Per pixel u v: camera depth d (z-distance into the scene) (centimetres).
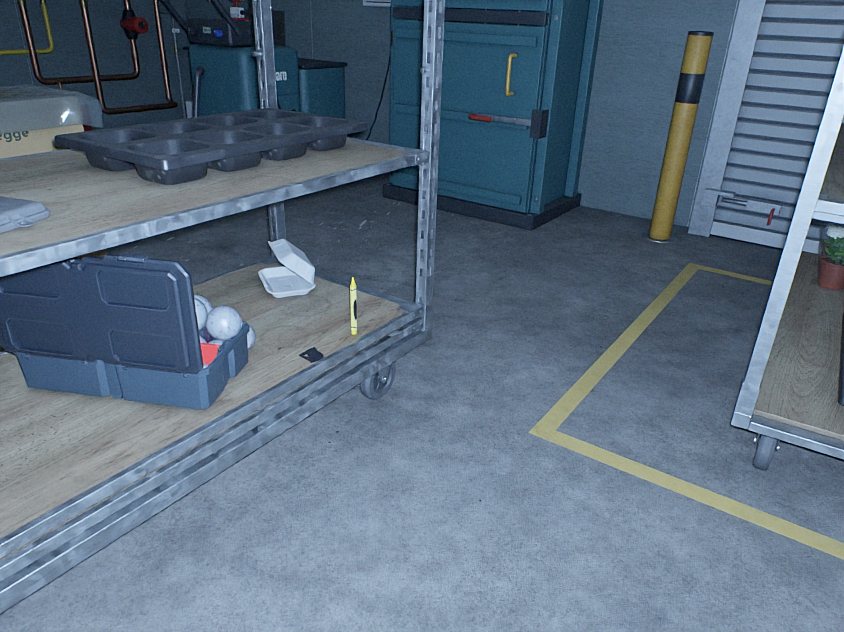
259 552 121.2
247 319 151.9
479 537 126.8
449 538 126.2
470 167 316.9
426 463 146.9
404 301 164.4
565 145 325.2
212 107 342.2
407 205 340.0
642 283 251.9
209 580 114.9
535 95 285.2
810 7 259.3
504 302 230.4
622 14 307.0
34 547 91.4
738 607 113.9
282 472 142.2
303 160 132.5
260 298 163.0
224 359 122.6
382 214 323.4
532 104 287.4
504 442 155.2
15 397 118.9
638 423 164.6
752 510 136.6
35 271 106.8
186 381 113.8
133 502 105.3
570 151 331.7
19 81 398.6
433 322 213.5
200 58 334.4
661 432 161.4
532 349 198.8
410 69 317.2
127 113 461.3
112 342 110.3
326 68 366.6
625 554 124.2
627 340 206.7
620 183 335.7
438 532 127.6
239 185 112.5
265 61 165.5
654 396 176.7
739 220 302.1
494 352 196.2
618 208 340.9
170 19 468.5
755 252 291.2
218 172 120.5
